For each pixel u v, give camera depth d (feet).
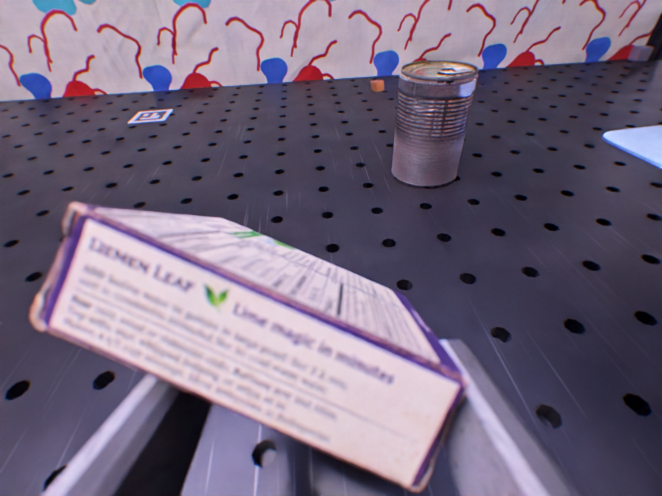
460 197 1.121
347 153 1.427
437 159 1.103
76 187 1.280
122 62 2.234
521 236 0.949
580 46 2.474
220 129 1.712
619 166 1.247
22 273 0.906
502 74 2.357
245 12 2.129
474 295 0.785
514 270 0.844
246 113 1.897
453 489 0.495
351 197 1.147
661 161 1.239
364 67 2.411
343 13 2.187
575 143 1.419
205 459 0.539
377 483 0.505
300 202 1.135
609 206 1.048
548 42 2.433
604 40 2.465
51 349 0.713
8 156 1.541
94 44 2.154
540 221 1.000
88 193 1.240
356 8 2.177
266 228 1.025
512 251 0.901
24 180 1.343
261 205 1.129
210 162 1.409
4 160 1.507
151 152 1.515
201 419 0.282
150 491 0.203
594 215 1.014
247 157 1.434
